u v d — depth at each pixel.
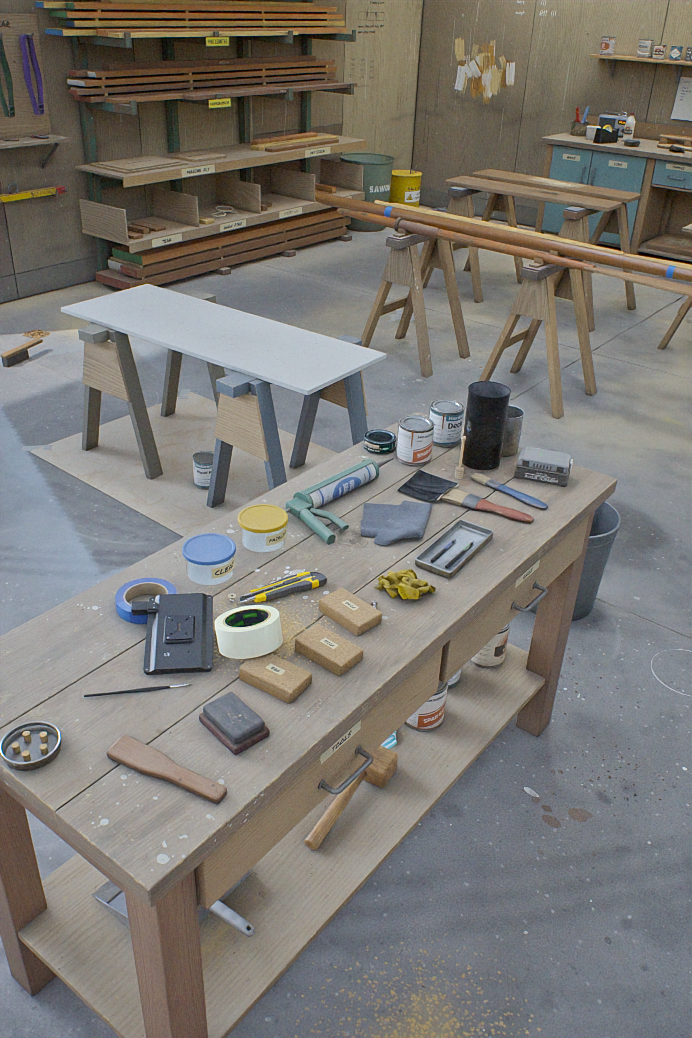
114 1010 1.605
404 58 7.963
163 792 1.279
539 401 4.643
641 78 7.035
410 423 2.171
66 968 1.669
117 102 5.388
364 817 2.000
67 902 1.788
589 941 2.000
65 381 4.624
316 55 7.083
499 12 7.519
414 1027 1.818
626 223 5.873
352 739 1.507
